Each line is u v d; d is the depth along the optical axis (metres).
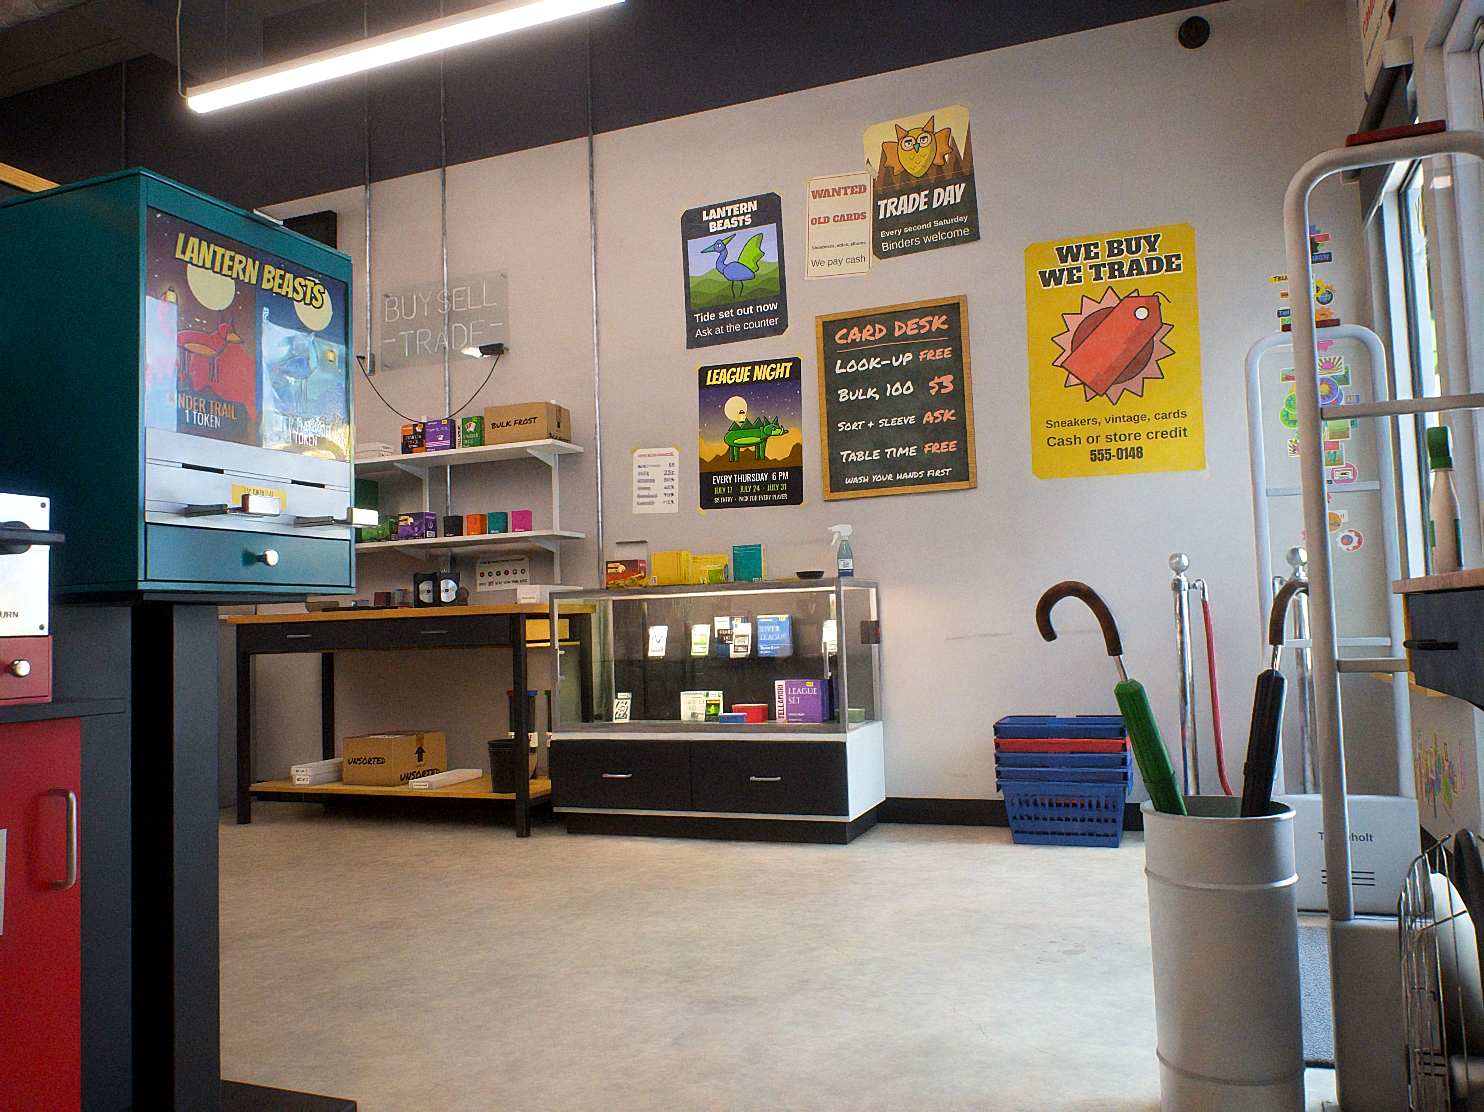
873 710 4.363
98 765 1.853
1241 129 3.994
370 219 5.410
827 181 4.556
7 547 1.282
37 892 1.314
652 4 4.899
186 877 1.703
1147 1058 1.952
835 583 3.948
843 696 3.918
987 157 4.325
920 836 4.044
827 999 2.320
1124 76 4.152
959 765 4.251
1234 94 4.008
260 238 1.742
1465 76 2.743
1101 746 3.739
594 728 4.269
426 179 5.299
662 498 4.761
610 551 4.841
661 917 3.026
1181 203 4.057
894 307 4.411
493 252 5.139
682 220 4.792
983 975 2.442
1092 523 4.117
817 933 2.820
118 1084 1.852
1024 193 4.266
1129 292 4.107
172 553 1.559
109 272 1.552
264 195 5.667
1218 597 3.948
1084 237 4.175
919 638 4.331
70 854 1.319
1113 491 4.095
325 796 5.277
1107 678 4.071
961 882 3.315
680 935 2.842
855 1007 2.266
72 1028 1.345
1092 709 4.085
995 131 4.319
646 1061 2.017
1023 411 4.228
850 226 4.510
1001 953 2.598
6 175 1.743
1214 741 3.930
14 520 1.310
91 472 1.546
